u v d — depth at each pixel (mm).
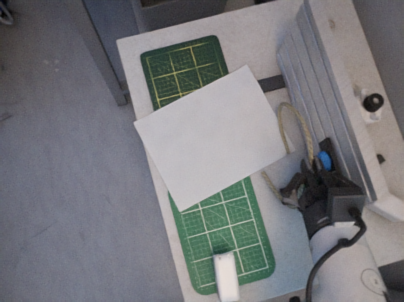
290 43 859
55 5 1860
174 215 910
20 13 1851
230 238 903
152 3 1667
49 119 1770
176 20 1539
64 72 1807
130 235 1692
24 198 1712
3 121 1766
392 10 958
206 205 915
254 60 976
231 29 989
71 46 1828
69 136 1759
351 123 685
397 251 905
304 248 904
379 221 915
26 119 1769
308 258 900
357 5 1096
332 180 734
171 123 945
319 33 713
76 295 1649
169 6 1421
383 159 923
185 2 1424
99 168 1737
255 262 895
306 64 805
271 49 981
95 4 1863
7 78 1799
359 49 984
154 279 1663
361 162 686
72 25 1844
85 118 1773
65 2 1008
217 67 970
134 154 1749
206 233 904
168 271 1669
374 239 909
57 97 1787
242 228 907
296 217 915
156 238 1691
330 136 783
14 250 1676
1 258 1670
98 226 1696
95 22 1848
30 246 1680
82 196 1716
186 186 921
